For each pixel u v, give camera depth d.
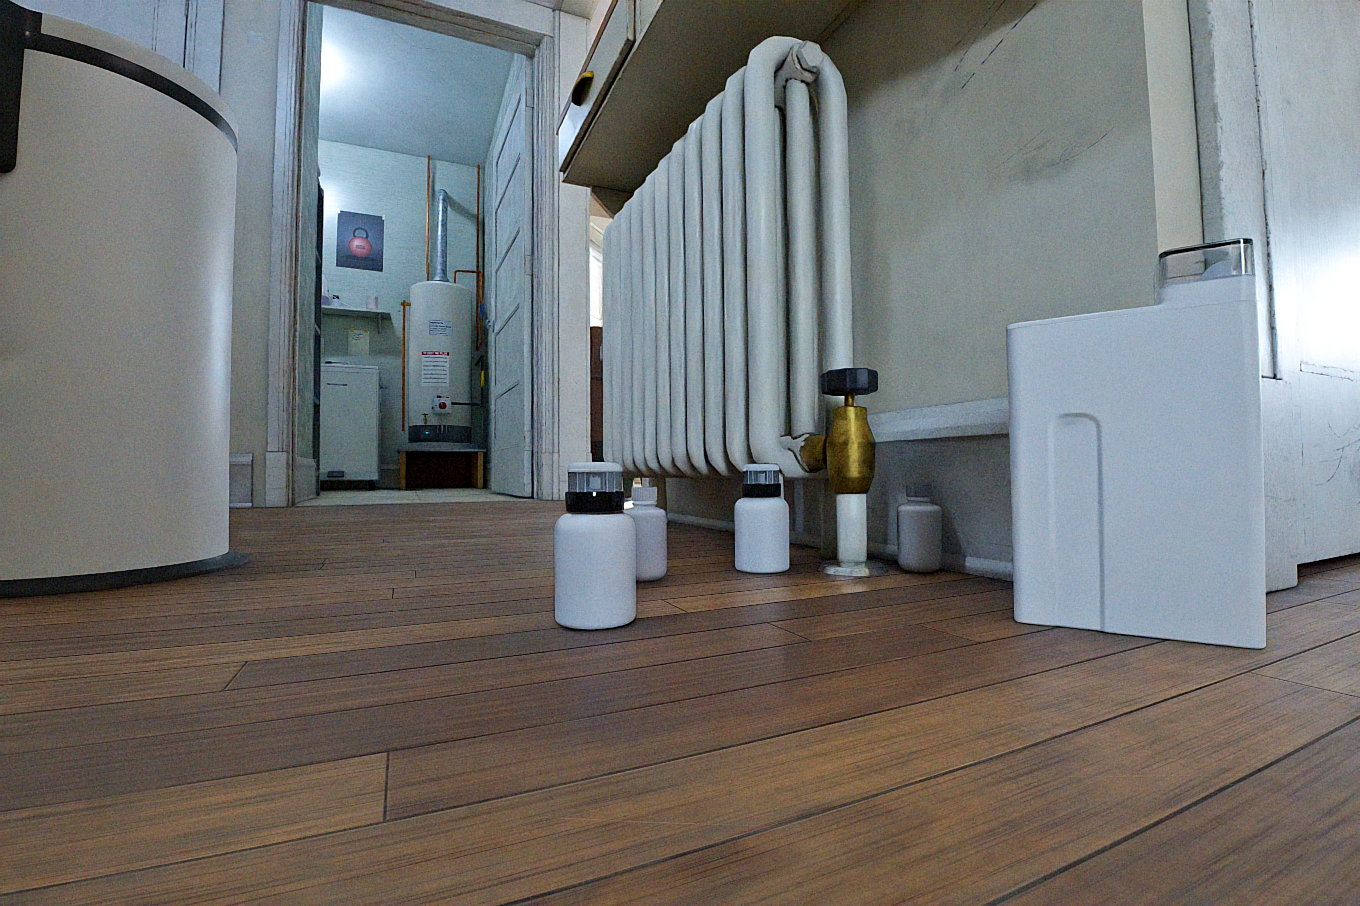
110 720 0.276
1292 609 0.469
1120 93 0.534
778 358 0.759
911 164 0.767
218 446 0.732
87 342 0.594
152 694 0.311
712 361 0.862
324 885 0.166
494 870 0.174
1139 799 0.205
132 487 0.622
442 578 0.667
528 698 0.310
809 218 0.787
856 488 0.683
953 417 0.696
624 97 1.064
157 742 0.254
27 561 0.561
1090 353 0.423
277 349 2.141
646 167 1.316
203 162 0.698
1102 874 0.167
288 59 2.172
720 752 0.248
